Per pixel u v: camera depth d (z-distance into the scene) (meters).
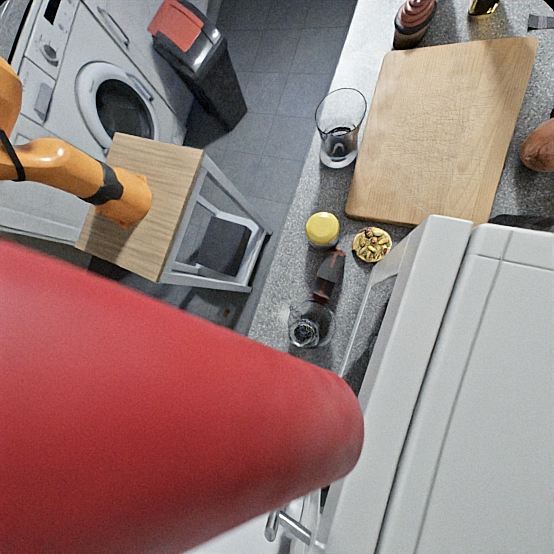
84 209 1.239
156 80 1.394
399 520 0.150
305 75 1.500
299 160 1.453
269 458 0.055
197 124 1.712
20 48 0.919
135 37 1.244
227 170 1.597
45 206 1.096
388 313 0.190
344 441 0.090
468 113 0.383
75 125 1.122
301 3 1.559
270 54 1.591
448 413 0.148
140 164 0.735
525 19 0.395
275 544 0.367
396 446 0.155
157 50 1.281
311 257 0.454
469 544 0.140
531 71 0.385
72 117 1.105
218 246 1.269
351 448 0.096
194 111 1.732
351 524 0.159
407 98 0.412
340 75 0.475
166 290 1.640
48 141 0.498
